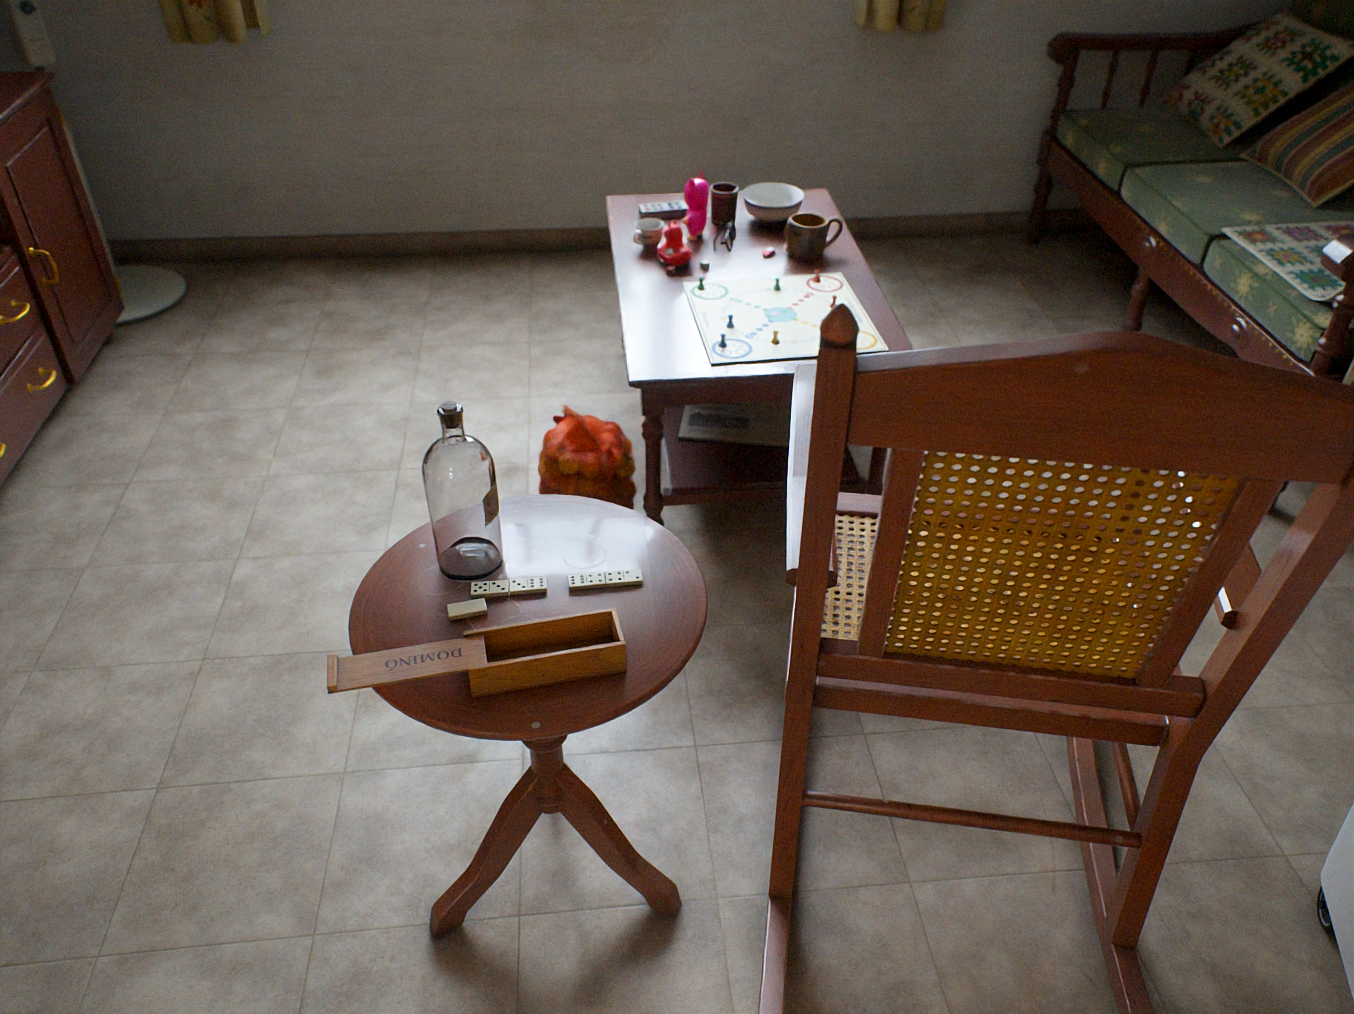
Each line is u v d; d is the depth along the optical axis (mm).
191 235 3506
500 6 3194
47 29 3125
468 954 1644
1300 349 2350
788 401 2590
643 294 2402
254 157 3380
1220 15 3418
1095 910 1690
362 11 3168
